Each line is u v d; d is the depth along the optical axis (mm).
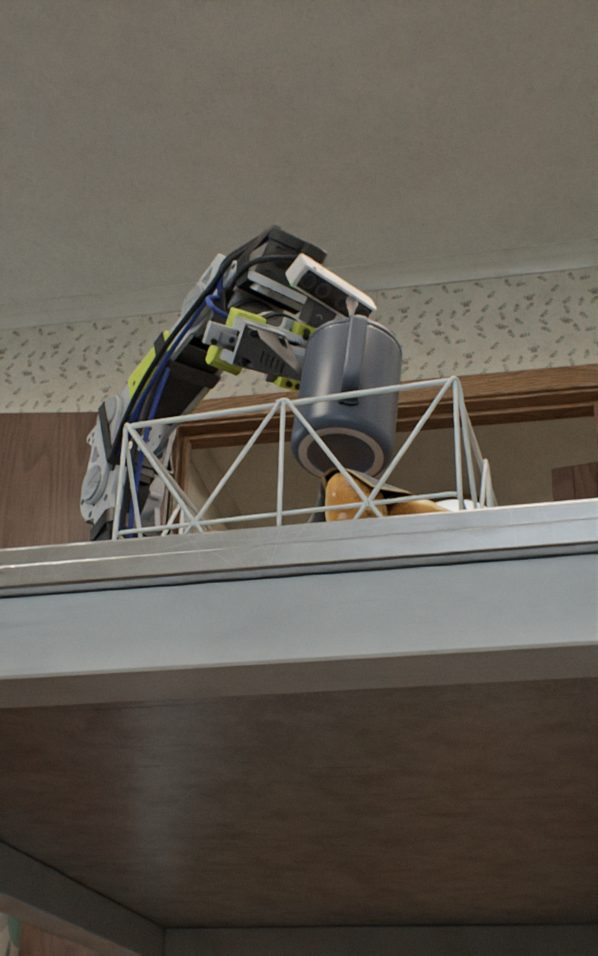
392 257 2801
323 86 2362
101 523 1326
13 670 627
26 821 1090
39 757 912
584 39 2245
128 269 2868
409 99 2384
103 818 1071
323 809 1021
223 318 1241
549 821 1033
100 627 626
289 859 1194
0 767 939
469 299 2770
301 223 2709
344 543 604
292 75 2340
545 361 2651
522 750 860
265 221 2707
